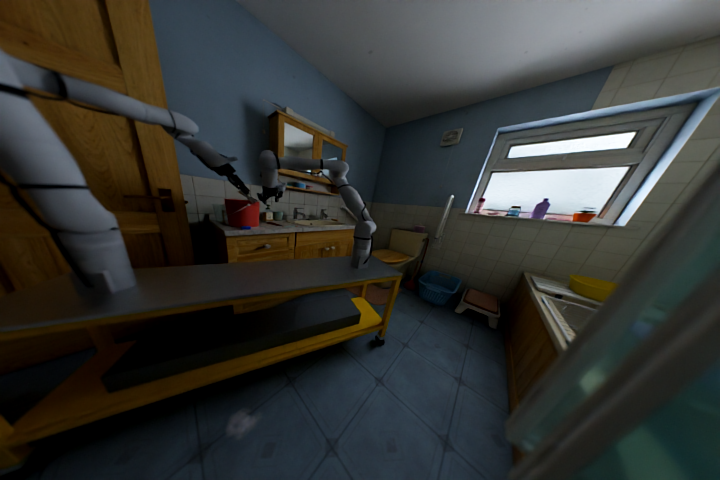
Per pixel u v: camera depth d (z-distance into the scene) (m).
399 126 1.917
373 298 1.464
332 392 0.708
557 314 0.722
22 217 0.577
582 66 1.020
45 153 0.337
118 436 0.526
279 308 0.859
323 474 0.492
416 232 1.779
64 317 0.368
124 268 0.481
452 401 0.720
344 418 0.626
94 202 0.400
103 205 0.690
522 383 0.712
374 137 1.936
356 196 0.783
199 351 0.586
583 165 1.191
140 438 0.527
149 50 0.639
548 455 0.205
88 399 0.485
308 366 0.810
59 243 0.388
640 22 0.781
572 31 0.844
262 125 1.113
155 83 0.673
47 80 0.355
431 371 0.847
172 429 0.553
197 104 0.877
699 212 0.163
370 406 0.672
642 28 0.803
